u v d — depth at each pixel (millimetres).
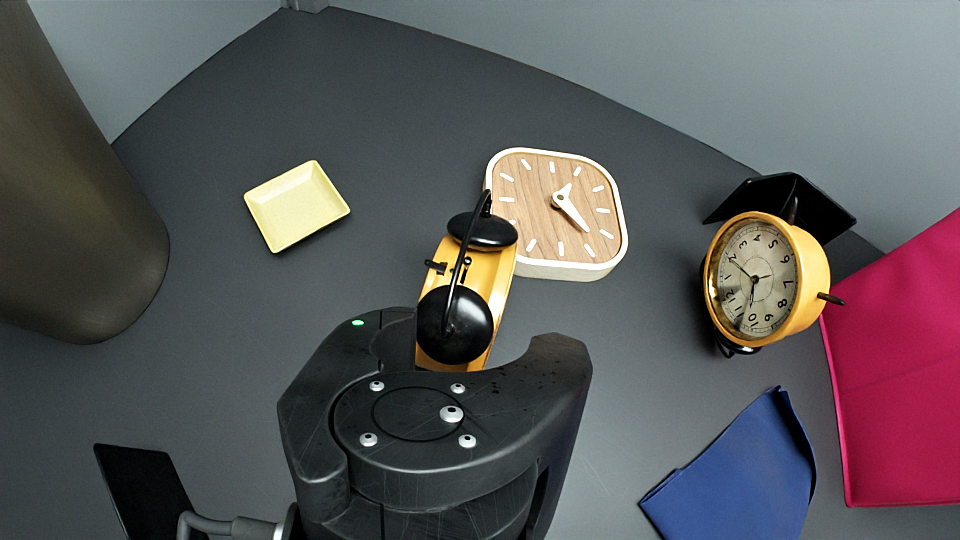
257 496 266
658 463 319
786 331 266
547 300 382
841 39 331
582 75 542
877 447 293
